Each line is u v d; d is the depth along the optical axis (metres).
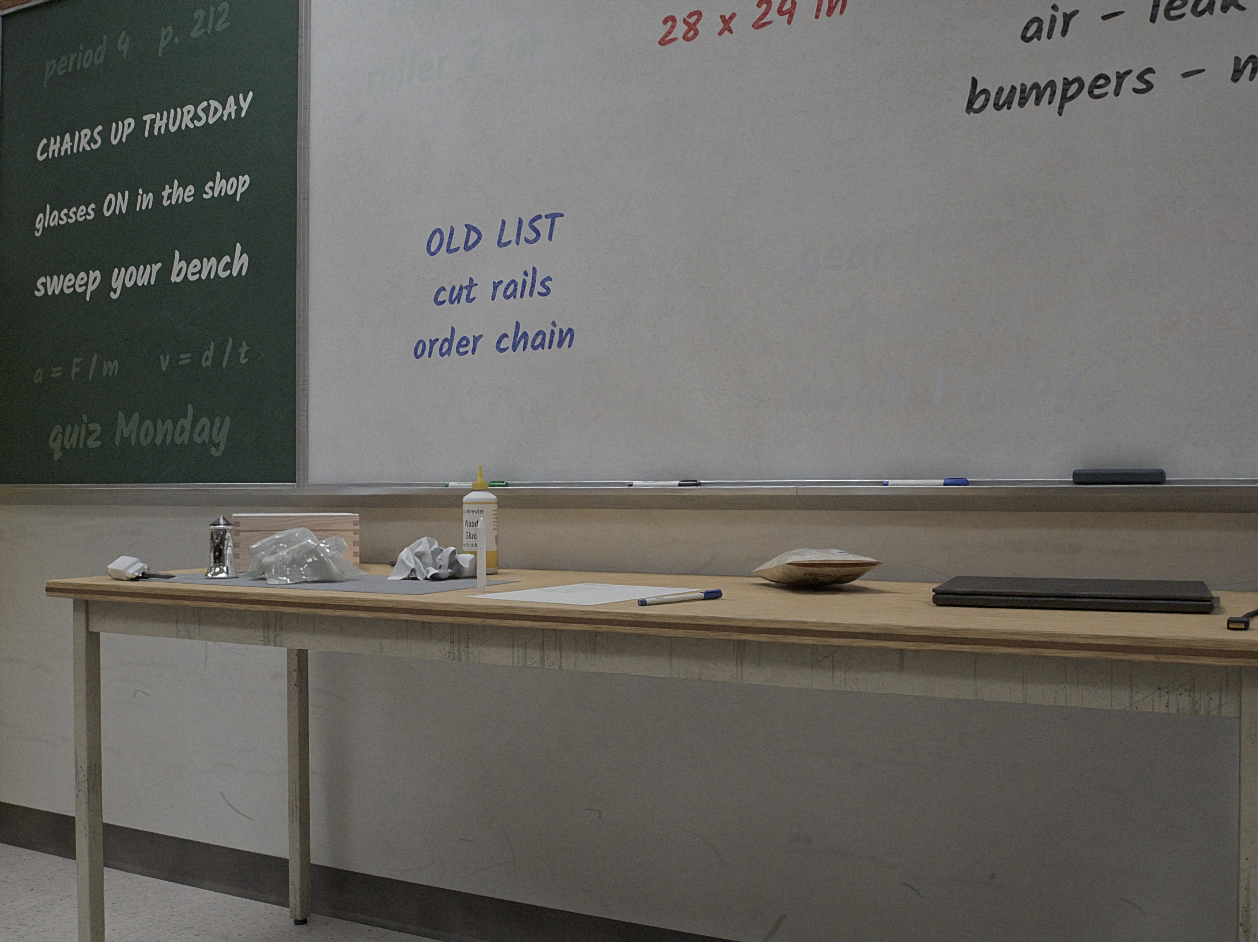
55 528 2.885
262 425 2.562
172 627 1.889
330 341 2.478
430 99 2.367
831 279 1.996
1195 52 1.744
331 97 2.482
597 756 2.208
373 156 2.430
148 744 2.737
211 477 2.629
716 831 2.100
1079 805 1.828
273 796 2.564
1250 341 1.711
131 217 2.750
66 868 2.775
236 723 2.613
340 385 2.465
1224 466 1.727
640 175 2.157
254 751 2.589
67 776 2.865
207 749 2.652
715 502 2.057
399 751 2.412
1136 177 1.782
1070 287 1.825
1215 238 1.732
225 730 2.627
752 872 2.069
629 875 2.177
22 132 2.933
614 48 2.182
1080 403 1.818
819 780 2.016
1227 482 1.719
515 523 2.289
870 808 1.976
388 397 2.409
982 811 1.894
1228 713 1.213
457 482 2.326
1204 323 1.739
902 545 1.955
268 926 2.422
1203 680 1.224
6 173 2.959
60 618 2.876
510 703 2.293
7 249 2.954
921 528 1.941
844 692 1.998
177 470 2.677
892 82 1.950
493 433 2.296
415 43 2.385
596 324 2.196
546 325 2.244
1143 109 1.777
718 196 2.088
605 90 2.190
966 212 1.896
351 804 2.467
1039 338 1.846
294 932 2.390
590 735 2.214
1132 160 1.784
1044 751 1.852
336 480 2.469
